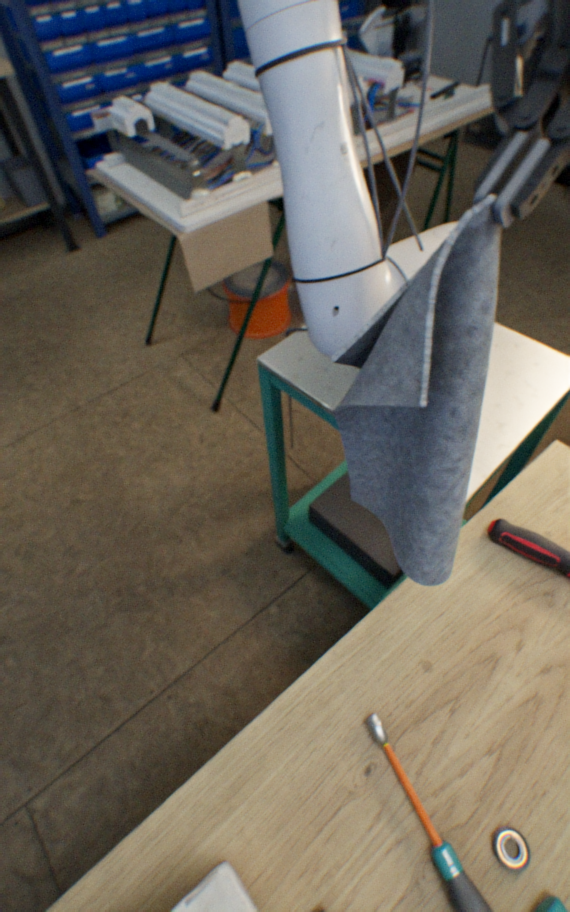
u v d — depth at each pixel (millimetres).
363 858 466
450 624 601
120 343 2292
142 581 1548
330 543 1370
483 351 311
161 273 2651
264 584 1528
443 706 545
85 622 1473
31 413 2027
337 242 577
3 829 1167
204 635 1436
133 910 449
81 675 1379
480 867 459
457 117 1754
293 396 897
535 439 1009
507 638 588
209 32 2619
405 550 456
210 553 1601
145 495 1753
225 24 2636
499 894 447
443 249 258
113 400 2058
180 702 1326
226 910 430
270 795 500
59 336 2340
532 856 463
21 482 1808
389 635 595
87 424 1978
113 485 1785
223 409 2003
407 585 634
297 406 1999
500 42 247
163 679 1365
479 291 282
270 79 512
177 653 1407
